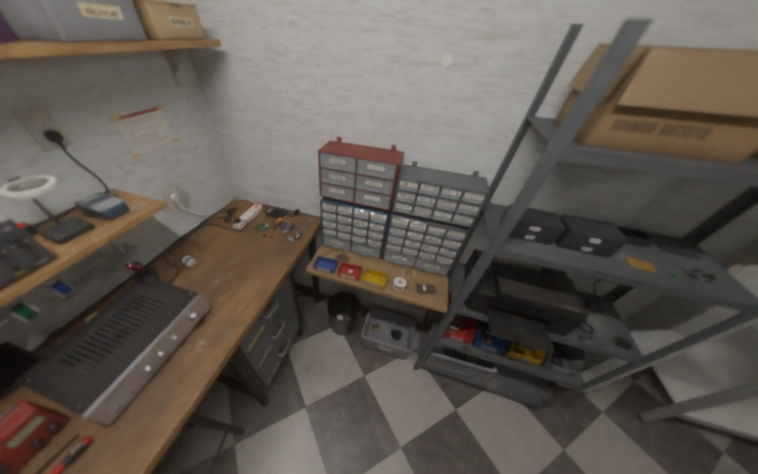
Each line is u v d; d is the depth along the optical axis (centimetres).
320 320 194.9
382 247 129.6
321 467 129.9
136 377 72.5
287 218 145.8
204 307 93.4
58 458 63.5
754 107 48.8
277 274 112.7
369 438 139.7
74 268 89.8
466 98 87.8
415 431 142.8
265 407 149.4
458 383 163.1
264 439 137.9
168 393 75.4
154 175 108.8
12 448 58.9
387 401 153.9
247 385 122.3
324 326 191.1
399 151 106.8
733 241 89.7
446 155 102.7
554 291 102.5
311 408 149.8
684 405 131.9
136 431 68.2
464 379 155.8
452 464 132.4
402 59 86.5
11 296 58.6
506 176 100.4
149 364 75.8
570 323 97.9
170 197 116.9
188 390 76.1
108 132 89.3
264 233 134.6
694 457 137.9
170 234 123.5
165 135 108.9
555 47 72.8
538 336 100.7
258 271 113.8
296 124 115.5
